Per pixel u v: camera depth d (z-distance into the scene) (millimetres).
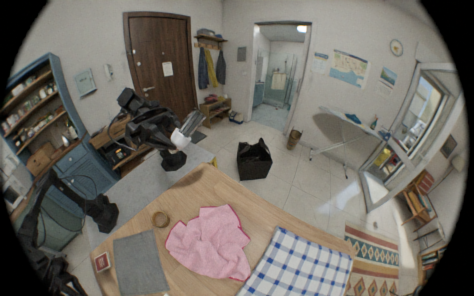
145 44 776
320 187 1122
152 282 111
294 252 198
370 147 958
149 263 155
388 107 540
